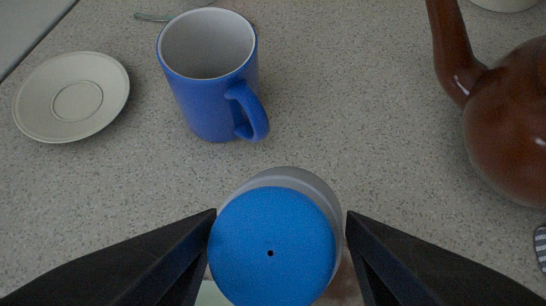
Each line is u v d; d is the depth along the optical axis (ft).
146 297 0.285
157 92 1.383
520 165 0.972
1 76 1.455
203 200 1.196
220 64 1.317
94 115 1.309
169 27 1.102
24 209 1.186
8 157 1.268
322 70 1.424
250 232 0.394
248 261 0.392
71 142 1.292
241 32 1.157
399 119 1.326
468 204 1.185
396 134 1.299
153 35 1.507
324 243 0.393
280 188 0.408
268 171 0.605
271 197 0.399
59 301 0.236
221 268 0.395
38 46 1.488
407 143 1.283
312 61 1.444
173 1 1.592
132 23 1.537
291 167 0.704
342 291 1.070
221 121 1.169
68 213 1.179
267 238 0.392
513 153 0.973
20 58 1.463
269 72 1.421
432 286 0.268
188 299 0.384
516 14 1.547
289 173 0.536
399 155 1.263
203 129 1.215
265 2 1.586
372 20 1.537
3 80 1.431
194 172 1.239
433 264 0.305
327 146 1.279
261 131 1.068
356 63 1.438
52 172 1.242
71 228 1.158
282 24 1.530
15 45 1.519
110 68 1.372
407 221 1.162
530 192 0.999
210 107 1.103
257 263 0.391
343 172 1.236
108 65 1.376
